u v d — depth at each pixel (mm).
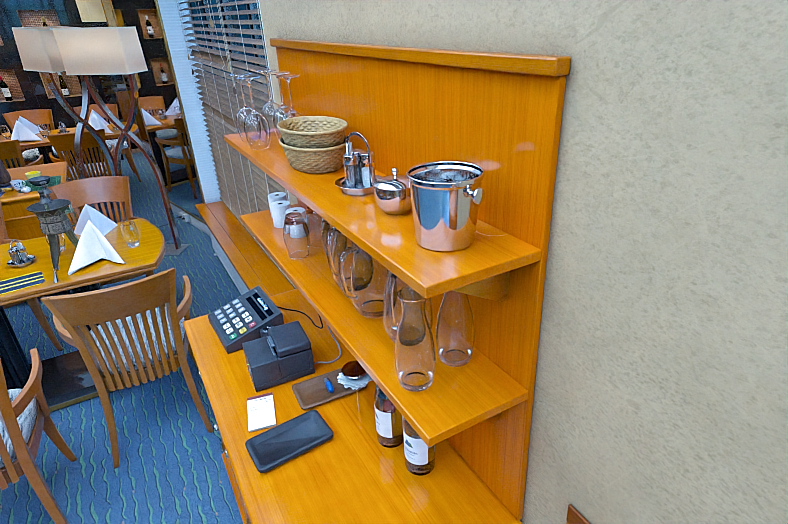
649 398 743
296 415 1460
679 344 677
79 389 2762
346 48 1242
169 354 2315
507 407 955
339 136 1258
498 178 888
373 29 1166
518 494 1102
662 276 672
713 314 625
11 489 2278
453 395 966
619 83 656
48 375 2886
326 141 1238
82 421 2632
